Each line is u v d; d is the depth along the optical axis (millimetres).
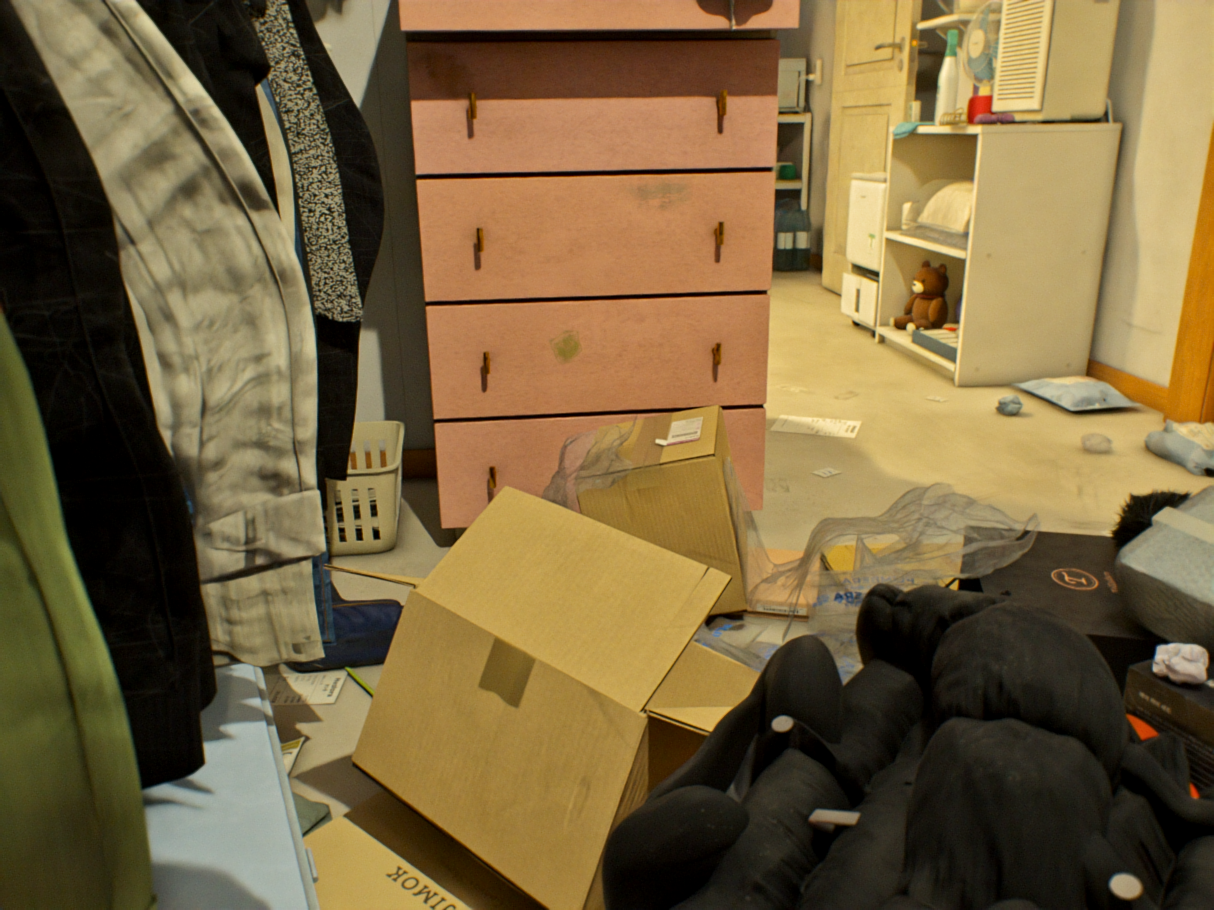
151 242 524
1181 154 2508
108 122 500
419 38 1573
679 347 1745
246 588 1133
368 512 1788
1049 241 2794
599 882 761
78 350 404
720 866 475
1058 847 391
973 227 2756
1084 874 394
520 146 1610
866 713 526
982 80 3142
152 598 448
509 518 932
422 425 2192
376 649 1433
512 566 892
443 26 1456
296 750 1227
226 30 702
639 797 772
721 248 1699
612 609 824
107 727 323
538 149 1615
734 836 475
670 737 784
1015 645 463
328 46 1450
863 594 1594
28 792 327
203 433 550
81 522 429
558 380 1738
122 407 411
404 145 2008
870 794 484
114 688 322
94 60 492
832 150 4442
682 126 1630
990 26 2992
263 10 1283
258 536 569
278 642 1165
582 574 859
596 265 1684
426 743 866
